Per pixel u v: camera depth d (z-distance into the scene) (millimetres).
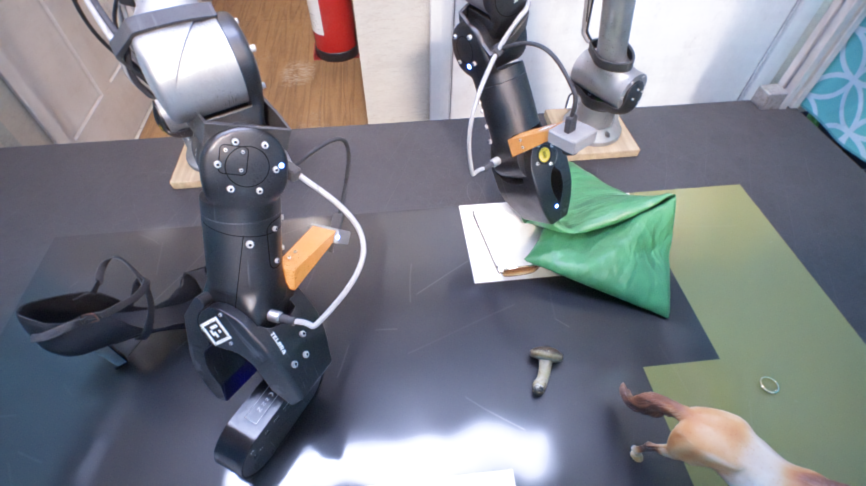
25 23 1439
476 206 731
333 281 637
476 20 510
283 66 2378
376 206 732
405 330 588
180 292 578
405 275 644
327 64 2391
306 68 2365
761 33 1188
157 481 475
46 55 1518
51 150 822
